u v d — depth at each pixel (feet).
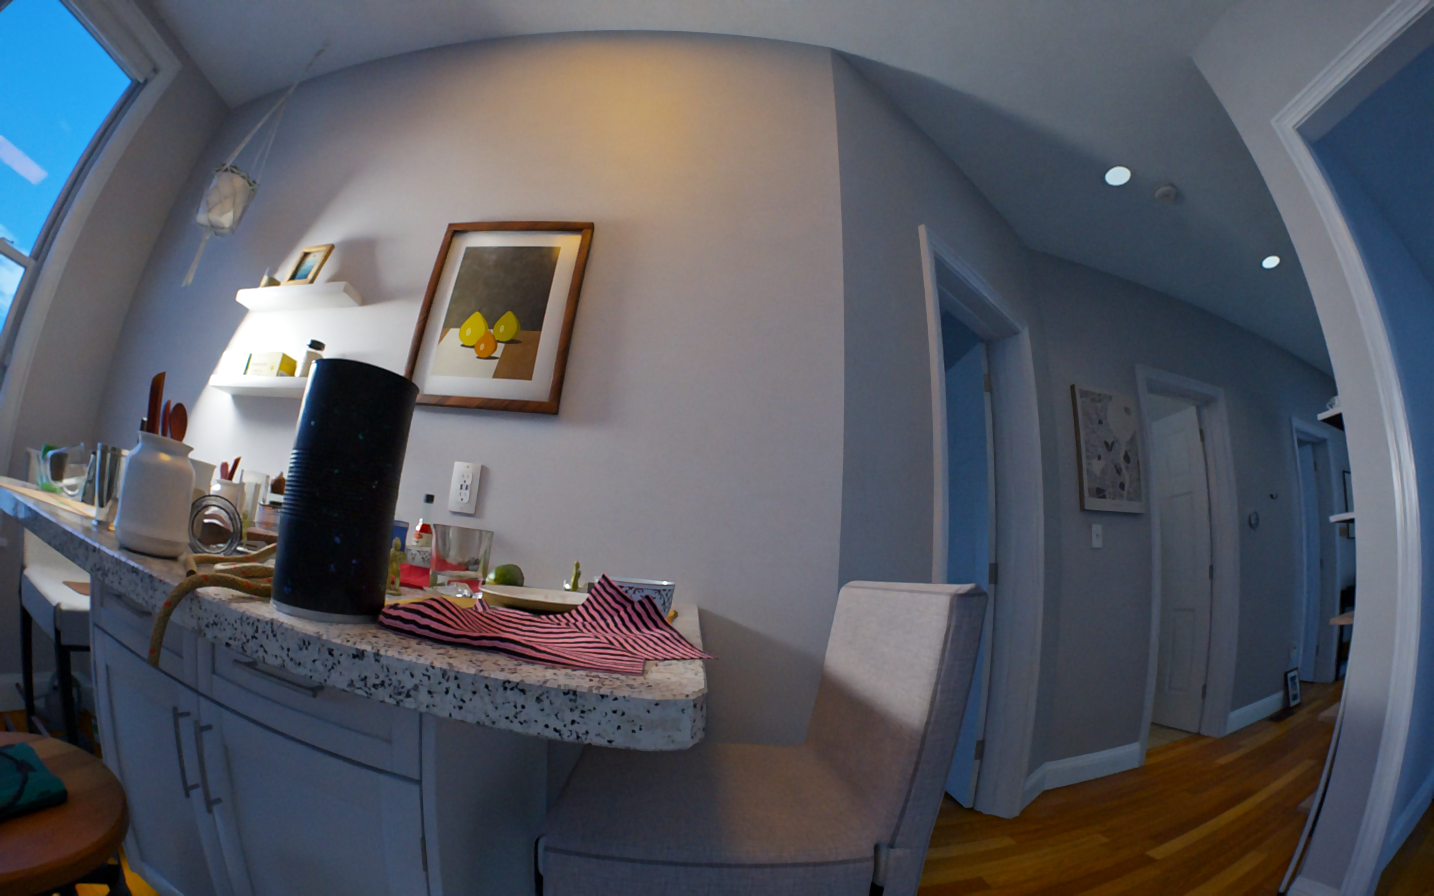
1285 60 1.782
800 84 4.591
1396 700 1.142
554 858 1.526
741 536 3.605
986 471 6.706
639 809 1.922
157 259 3.864
